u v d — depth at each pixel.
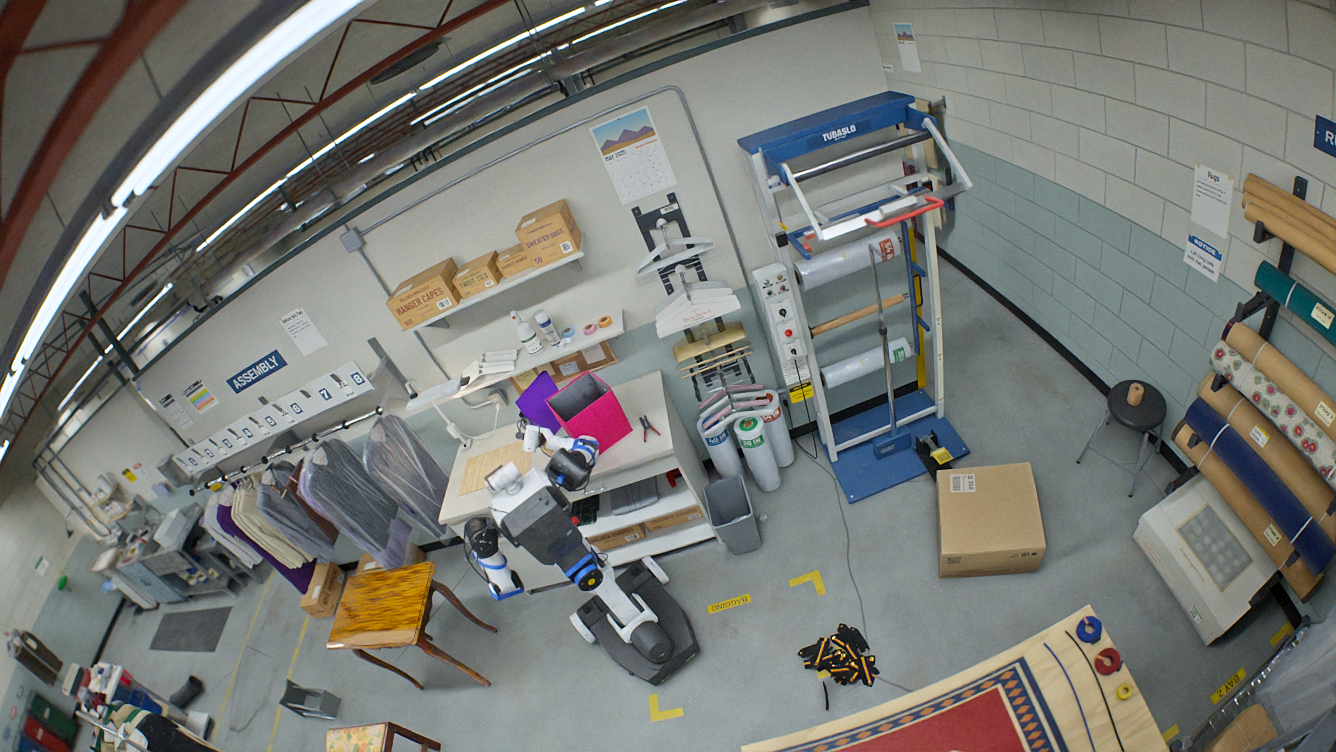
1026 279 3.029
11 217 0.369
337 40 1.782
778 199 2.412
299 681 2.843
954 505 2.197
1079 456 2.237
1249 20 0.722
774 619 2.361
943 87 3.080
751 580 2.595
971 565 2.030
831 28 1.973
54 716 2.143
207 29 0.874
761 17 6.189
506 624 2.870
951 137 3.288
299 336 2.517
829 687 1.969
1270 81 0.757
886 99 1.925
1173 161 1.429
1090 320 2.443
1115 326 2.218
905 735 1.127
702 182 2.333
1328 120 0.558
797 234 2.125
